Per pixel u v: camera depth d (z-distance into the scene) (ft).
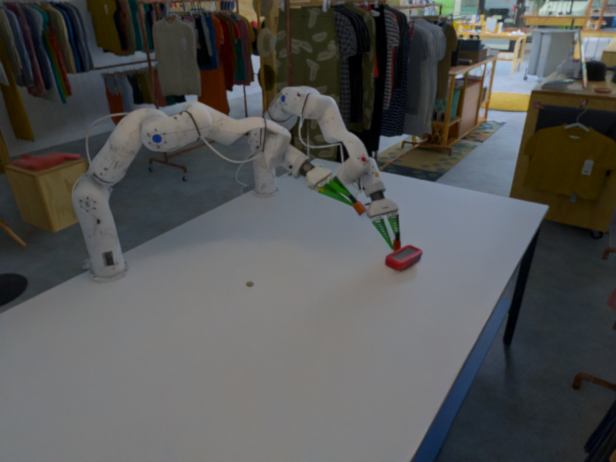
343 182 5.326
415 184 7.016
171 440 3.060
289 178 7.329
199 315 4.245
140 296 4.527
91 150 16.884
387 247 5.311
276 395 3.387
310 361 3.693
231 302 4.415
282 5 8.744
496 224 5.783
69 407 3.319
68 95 15.938
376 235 5.575
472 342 3.860
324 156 9.640
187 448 3.004
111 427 3.159
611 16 25.169
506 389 6.505
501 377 6.707
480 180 13.613
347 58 9.017
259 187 6.643
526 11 34.760
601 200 9.721
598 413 6.113
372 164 5.333
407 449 2.971
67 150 16.933
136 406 3.317
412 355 3.735
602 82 10.225
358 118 9.923
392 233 5.614
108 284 4.724
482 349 6.142
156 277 4.827
